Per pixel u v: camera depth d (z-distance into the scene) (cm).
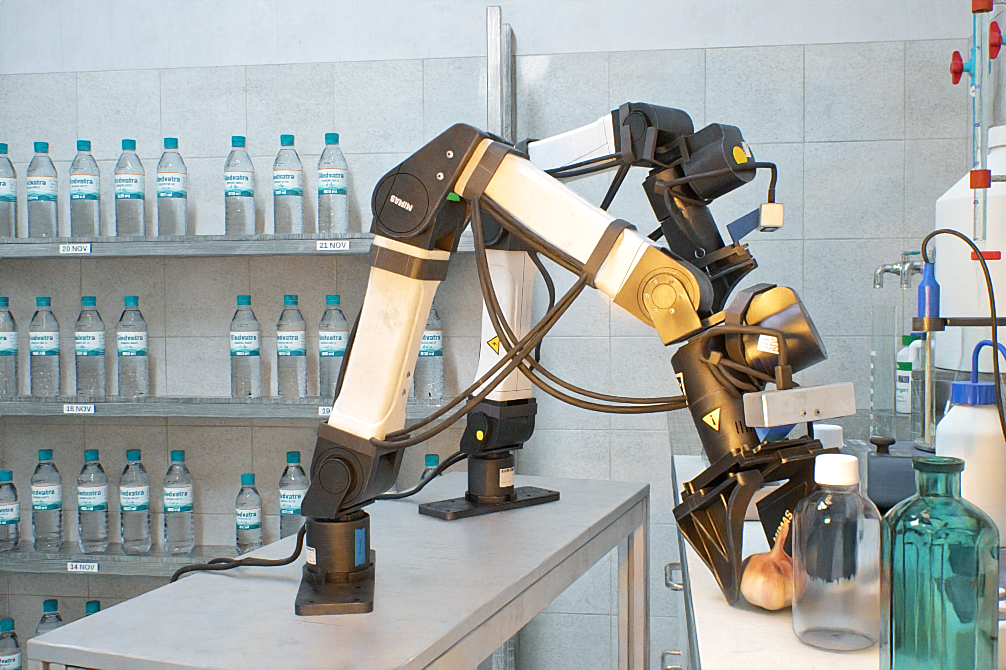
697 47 228.5
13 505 242.9
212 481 247.4
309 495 100.3
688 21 228.6
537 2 232.8
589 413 234.8
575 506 141.1
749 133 227.6
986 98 120.3
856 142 224.8
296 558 107.4
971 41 218.4
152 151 246.1
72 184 236.6
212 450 247.1
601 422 234.5
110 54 246.6
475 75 235.1
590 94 231.9
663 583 234.1
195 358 246.7
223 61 243.0
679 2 228.6
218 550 241.9
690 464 156.0
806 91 225.7
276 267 243.2
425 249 95.9
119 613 95.3
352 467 99.5
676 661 234.5
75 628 91.1
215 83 243.3
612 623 236.0
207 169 244.4
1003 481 104.0
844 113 224.8
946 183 222.6
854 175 225.1
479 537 123.7
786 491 88.0
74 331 250.5
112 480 250.8
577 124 232.5
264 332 244.2
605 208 121.9
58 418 252.0
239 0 241.9
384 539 123.0
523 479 161.6
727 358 88.1
